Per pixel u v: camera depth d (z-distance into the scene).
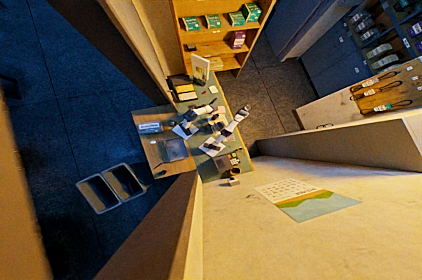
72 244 1.959
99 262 1.964
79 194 2.049
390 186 0.596
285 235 0.450
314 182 0.807
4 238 0.075
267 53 2.685
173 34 1.551
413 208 0.444
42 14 2.342
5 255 0.074
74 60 2.296
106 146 2.173
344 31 1.868
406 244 0.336
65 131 2.141
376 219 0.433
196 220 0.540
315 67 2.419
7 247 0.075
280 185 0.872
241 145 1.421
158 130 1.268
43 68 2.229
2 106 0.096
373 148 0.795
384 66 1.803
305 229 0.457
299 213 0.546
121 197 1.316
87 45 2.350
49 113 2.151
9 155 0.090
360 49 1.800
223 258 0.414
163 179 2.194
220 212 0.699
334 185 0.717
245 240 0.467
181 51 1.674
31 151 2.059
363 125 0.801
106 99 2.266
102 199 1.414
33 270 0.081
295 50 2.412
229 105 2.467
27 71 2.199
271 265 0.358
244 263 0.382
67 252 1.941
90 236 1.994
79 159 2.110
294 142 1.439
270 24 2.535
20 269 0.077
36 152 2.064
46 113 2.147
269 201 0.700
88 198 1.296
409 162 0.675
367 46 1.820
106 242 2.004
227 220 0.612
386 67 1.804
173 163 1.330
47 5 2.370
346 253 0.346
